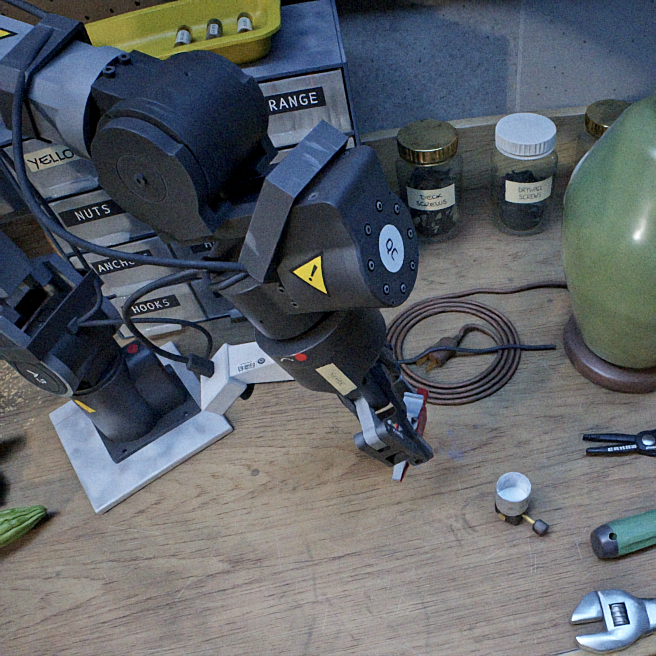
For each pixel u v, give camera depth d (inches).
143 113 8.62
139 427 21.54
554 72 25.26
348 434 22.61
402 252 11.72
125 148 8.94
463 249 27.13
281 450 22.31
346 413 23.04
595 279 18.44
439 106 25.68
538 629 19.31
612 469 21.92
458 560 20.36
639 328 19.43
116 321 17.72
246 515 21.12
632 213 16.25
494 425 22.77
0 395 23.72
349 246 10.41
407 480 21.72
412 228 11.96
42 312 17.24
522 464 22.01
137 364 20.19
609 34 24.05
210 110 9.33
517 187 25.00
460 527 20.90
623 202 16.27
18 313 16.26
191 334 24.97
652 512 20.20
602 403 23.23
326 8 19.13
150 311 23.87
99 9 17.75
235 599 19.74
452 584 19.98
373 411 15.77
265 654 18.93
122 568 20.21
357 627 19.33
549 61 24.74
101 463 21.70
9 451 22.43
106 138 8.81
